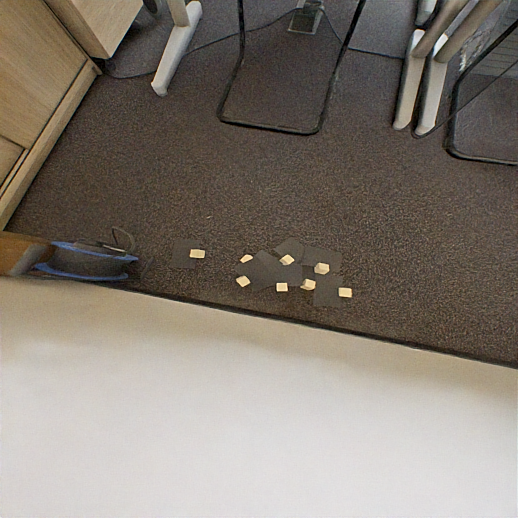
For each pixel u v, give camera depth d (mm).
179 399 157
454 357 466
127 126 659
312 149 644
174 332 292
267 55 717
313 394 201
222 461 114
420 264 573
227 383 191
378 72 704
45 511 80
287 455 126
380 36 736
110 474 97
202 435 129
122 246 581
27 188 601
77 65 613
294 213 602
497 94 688
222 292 557
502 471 147
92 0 548
